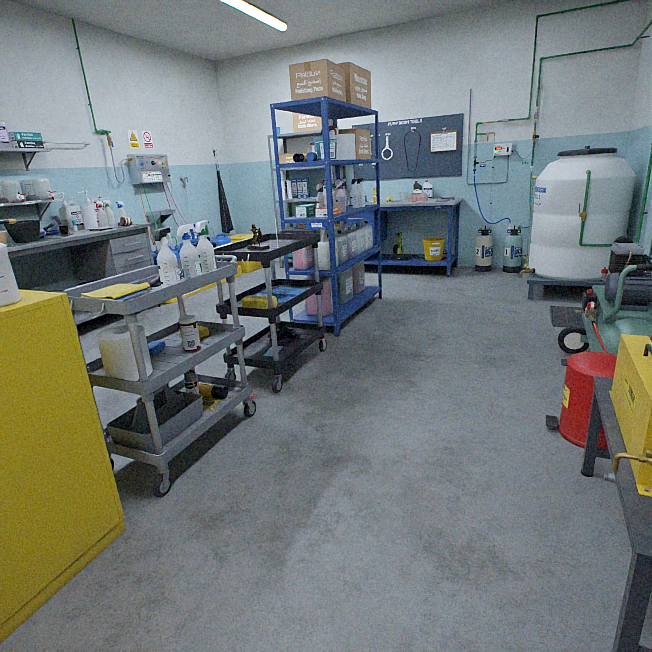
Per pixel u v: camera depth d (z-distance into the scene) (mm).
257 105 6343
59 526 1505
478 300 4395
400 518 1743
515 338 3409
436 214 5797
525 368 2914
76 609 1457
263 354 2978
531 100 4976
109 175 4987
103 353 1845
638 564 1018
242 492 1945
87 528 1606
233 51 5982
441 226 5819
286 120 6235
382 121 5707
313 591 1464
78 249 4491
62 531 1517
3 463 1323
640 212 3647
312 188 6398
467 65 5124
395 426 2361
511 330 3573
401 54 5371
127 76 5096
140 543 1706
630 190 3863
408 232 6025
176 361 2073
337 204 3793
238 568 1569
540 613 1345
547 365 2935
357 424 2403
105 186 4952
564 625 1307
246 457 2185
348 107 3519
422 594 1429
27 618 1433
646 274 2362
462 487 1887
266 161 6564
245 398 2470
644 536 1042
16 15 3988
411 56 5333
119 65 4989
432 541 1627
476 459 2058
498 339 3412
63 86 4429
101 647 1331
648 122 3874
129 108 5155
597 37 4571
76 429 1534
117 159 5065
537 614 1343
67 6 4134
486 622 1330
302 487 1951
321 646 1293
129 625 1392
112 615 1428
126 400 2840
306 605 1419
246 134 6559
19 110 4076
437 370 2968
